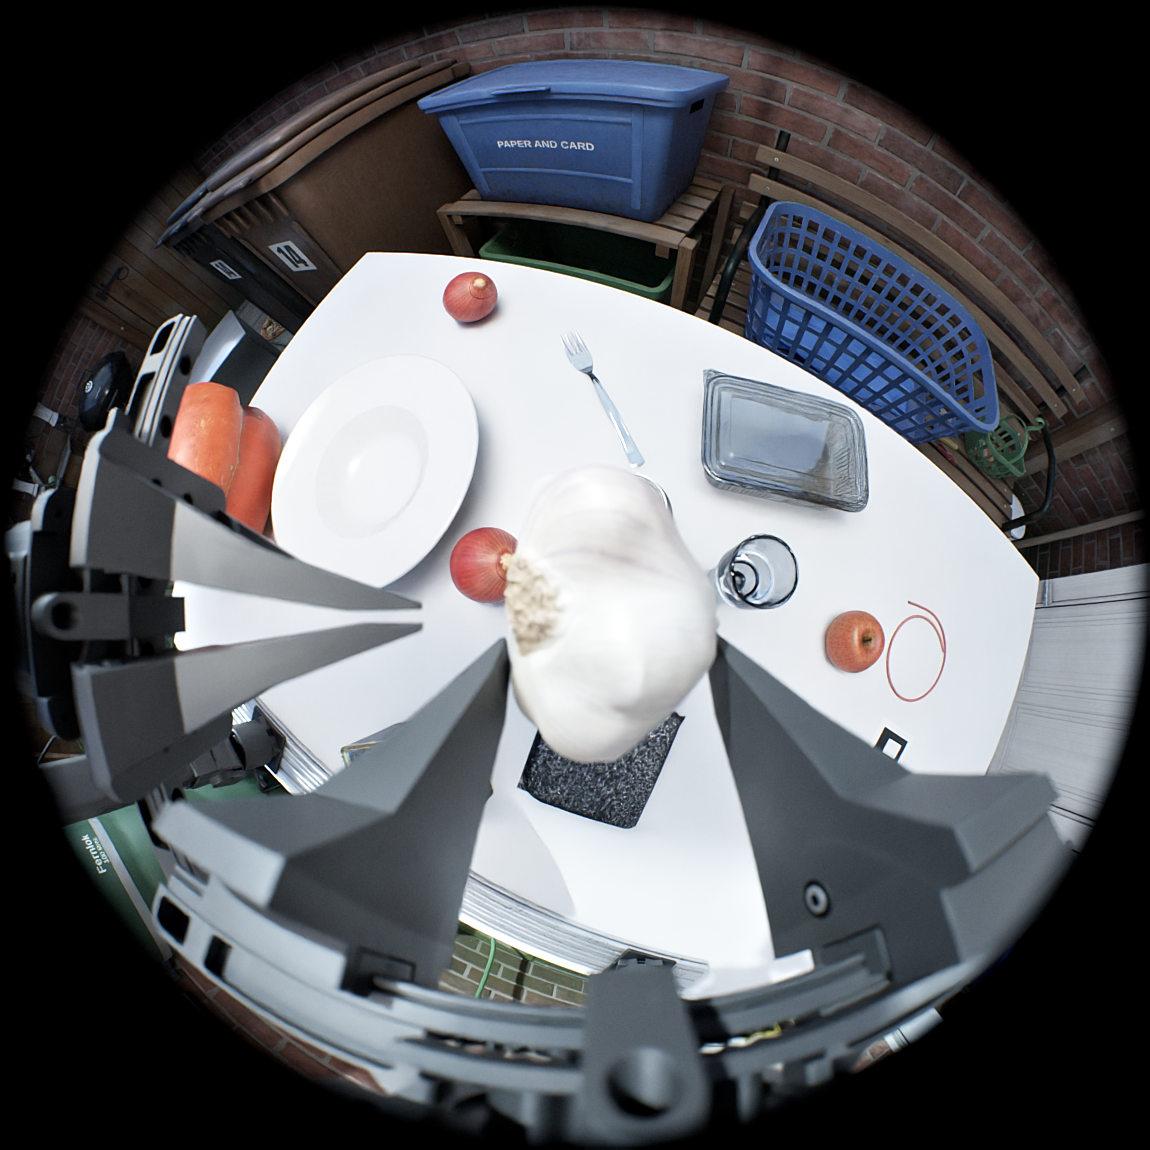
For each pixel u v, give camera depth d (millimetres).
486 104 324
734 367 387
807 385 376
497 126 387
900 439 358
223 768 248
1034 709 604
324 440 375
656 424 386
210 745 66
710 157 543
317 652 62
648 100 262
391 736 59
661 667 66
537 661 79
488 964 814
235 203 321
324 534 360
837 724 55
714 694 89
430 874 50
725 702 82
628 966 283
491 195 621
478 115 355
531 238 954
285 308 983
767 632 353
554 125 371
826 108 236
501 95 290
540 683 77
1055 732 470
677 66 262
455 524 394
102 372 626
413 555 330
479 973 824
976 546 331
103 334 619
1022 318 305
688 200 592
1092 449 356
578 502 74
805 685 342
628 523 71
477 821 72
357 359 440
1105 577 357
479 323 424
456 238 762
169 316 1028
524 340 414
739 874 322
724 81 250
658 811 342
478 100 305
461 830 64
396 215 640
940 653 325
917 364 666
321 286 770
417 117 407
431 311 437
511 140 426
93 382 599
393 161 485
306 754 374
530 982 859
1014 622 309
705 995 296
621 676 65
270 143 218
